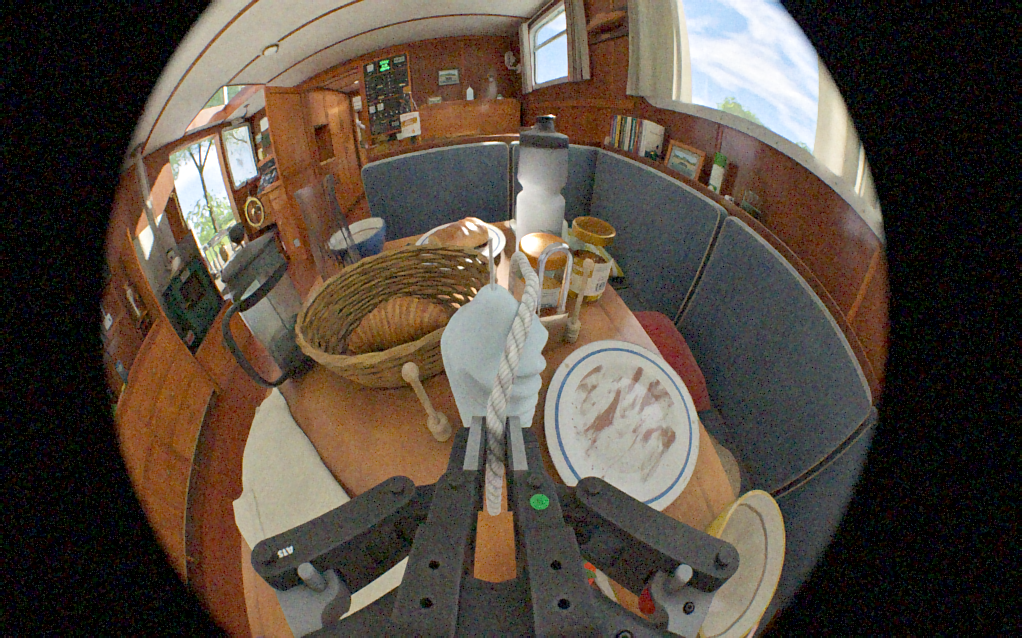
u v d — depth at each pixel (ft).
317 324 0.811
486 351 0.384
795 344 0.574
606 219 2.898
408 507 0.167
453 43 5.109
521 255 0.682
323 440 0.638
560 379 0.772
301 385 0.793
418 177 2.537
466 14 3.414
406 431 0.703
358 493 0.530
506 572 0.398
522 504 0.172
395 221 2.812
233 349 0.438
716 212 1.230
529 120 6.163
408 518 0.165
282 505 0.397
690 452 0.509
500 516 0.519
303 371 0.820
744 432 0.995
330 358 0.574
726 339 1.296
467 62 5.730
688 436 0.551
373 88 5.336
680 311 1.898
